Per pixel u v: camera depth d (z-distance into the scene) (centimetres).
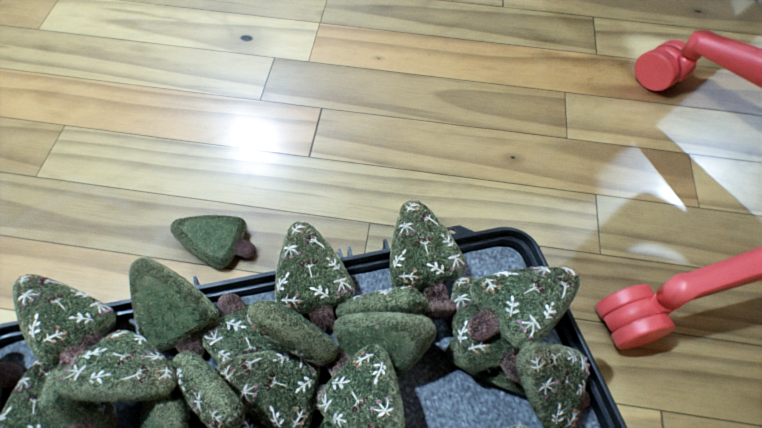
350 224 72.8
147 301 48.5
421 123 82.1
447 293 52.8
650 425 60.1
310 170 77.3
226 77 86.4
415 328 44.9
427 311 48.0
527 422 47.8
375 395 42.0
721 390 62.2
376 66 88.2
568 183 76.8
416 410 48.2
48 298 46.8
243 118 82.1
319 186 75.9
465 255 56.2
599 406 47.5
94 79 85.8
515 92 85.7
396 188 75.9
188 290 48.5
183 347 48.8
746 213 74.6
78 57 88.3
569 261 70.4
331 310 51.1
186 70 87.1
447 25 93.5
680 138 81.3
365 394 42.5
